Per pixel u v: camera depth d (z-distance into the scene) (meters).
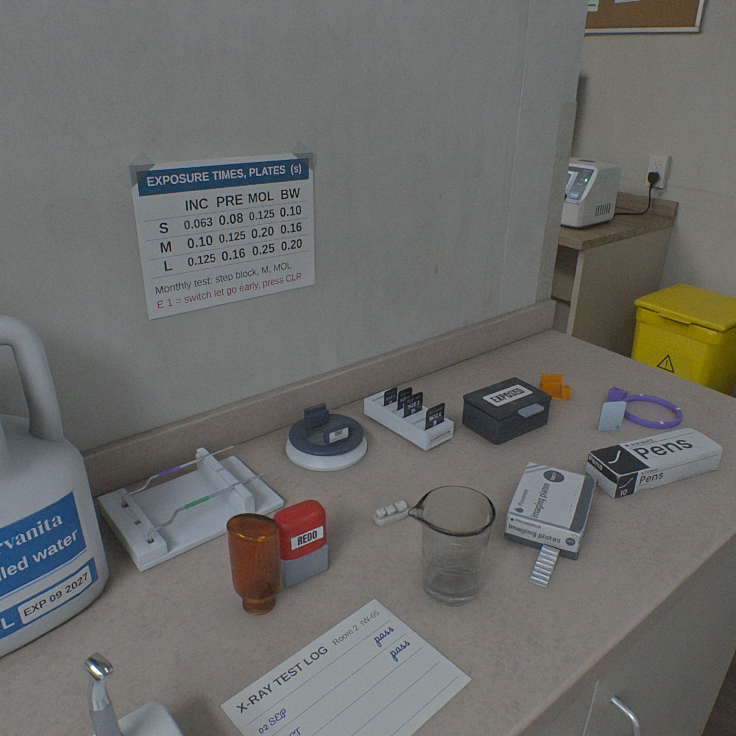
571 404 0.838
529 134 0.893
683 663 0.749
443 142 0.796
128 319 0.618
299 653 0.478
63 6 0.493
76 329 0.589
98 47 0.519
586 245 2.032
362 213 0.755
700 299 2.135
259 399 0.736
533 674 0.465
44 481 0.454
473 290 0.935
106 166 0.556
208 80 0.586
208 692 0.448
